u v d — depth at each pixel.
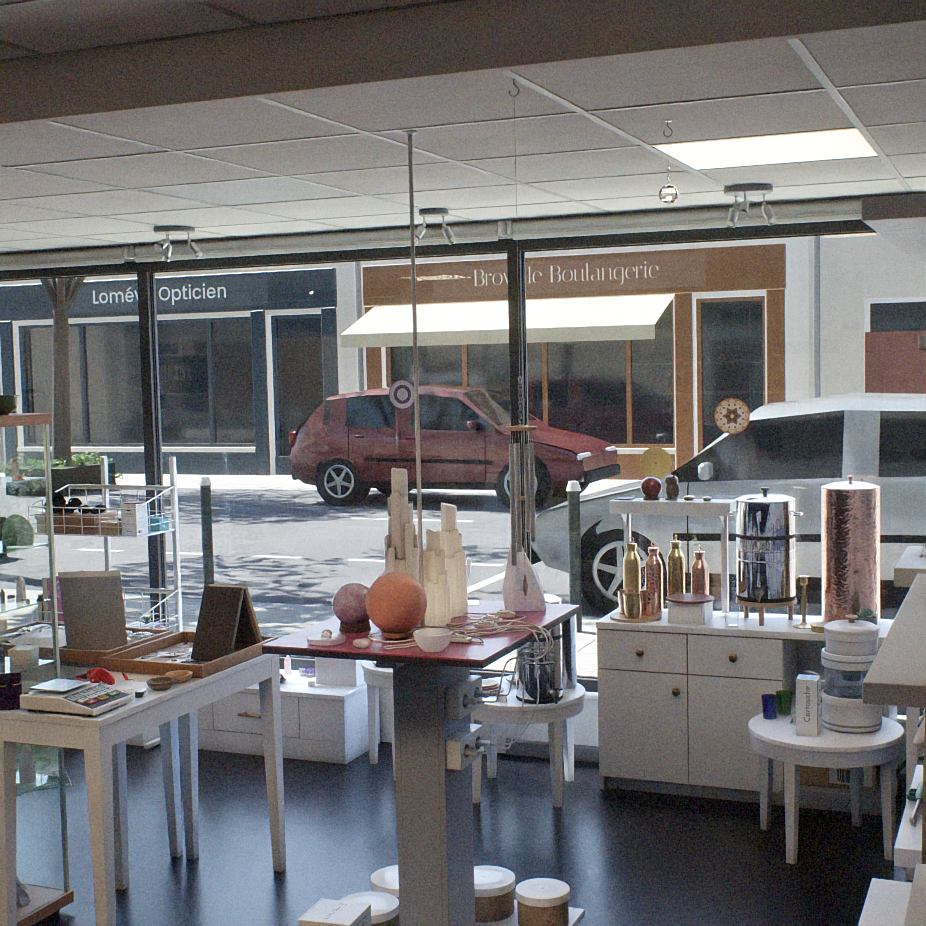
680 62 2.845
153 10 2.889
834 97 3.260
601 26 2.753
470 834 3.858
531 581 3.930
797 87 3.140
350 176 4.443
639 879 4.614
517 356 6.012
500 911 4.006
